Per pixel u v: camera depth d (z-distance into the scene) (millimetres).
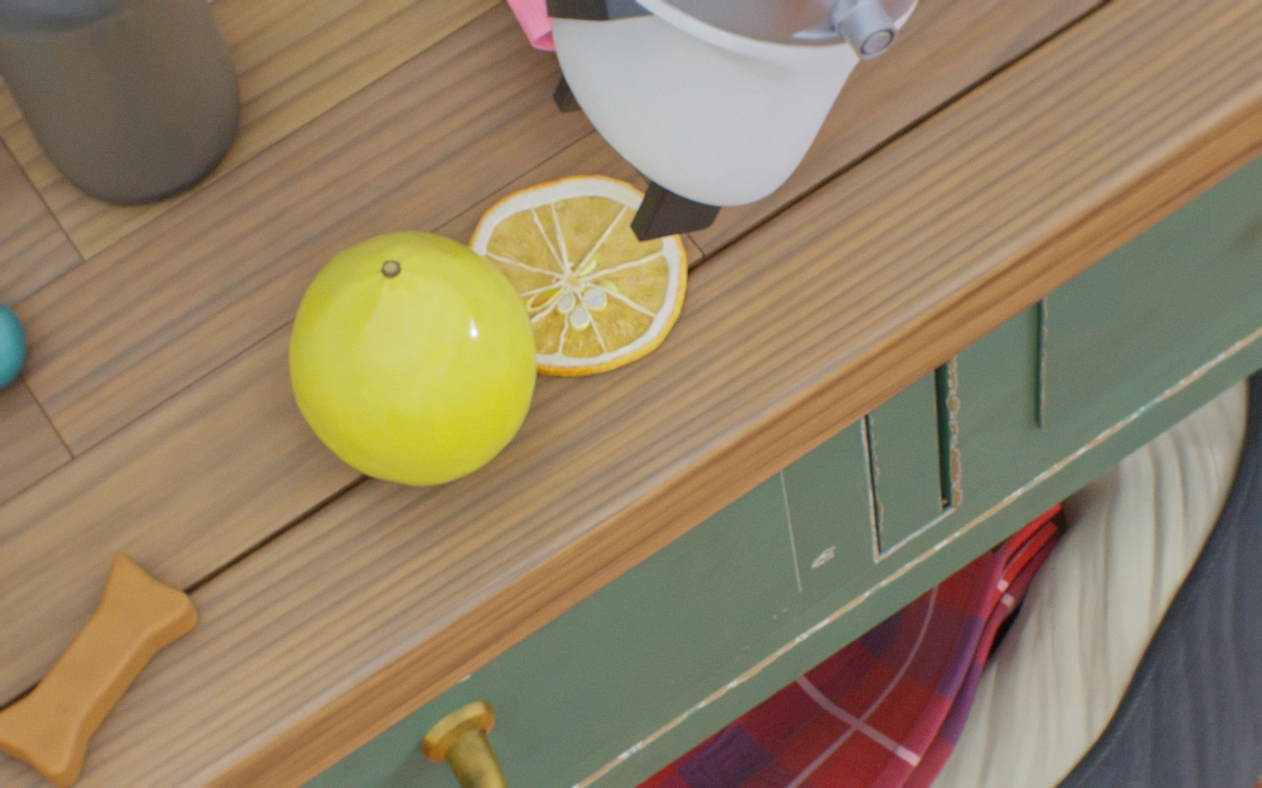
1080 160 768
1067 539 1505
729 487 767
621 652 878
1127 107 773
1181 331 937
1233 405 1499
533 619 760
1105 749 1513
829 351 754
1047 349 888
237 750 729
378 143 789
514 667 843
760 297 762
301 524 750
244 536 750
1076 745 1519
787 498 871
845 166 775
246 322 773
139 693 736
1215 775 1521
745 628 918
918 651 1531
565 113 739
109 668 727
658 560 844
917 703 1509
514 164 783
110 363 772
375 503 750
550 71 793
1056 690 1512
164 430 763
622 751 953
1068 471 989
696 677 934
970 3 789
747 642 936
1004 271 763
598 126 699
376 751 833
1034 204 765
